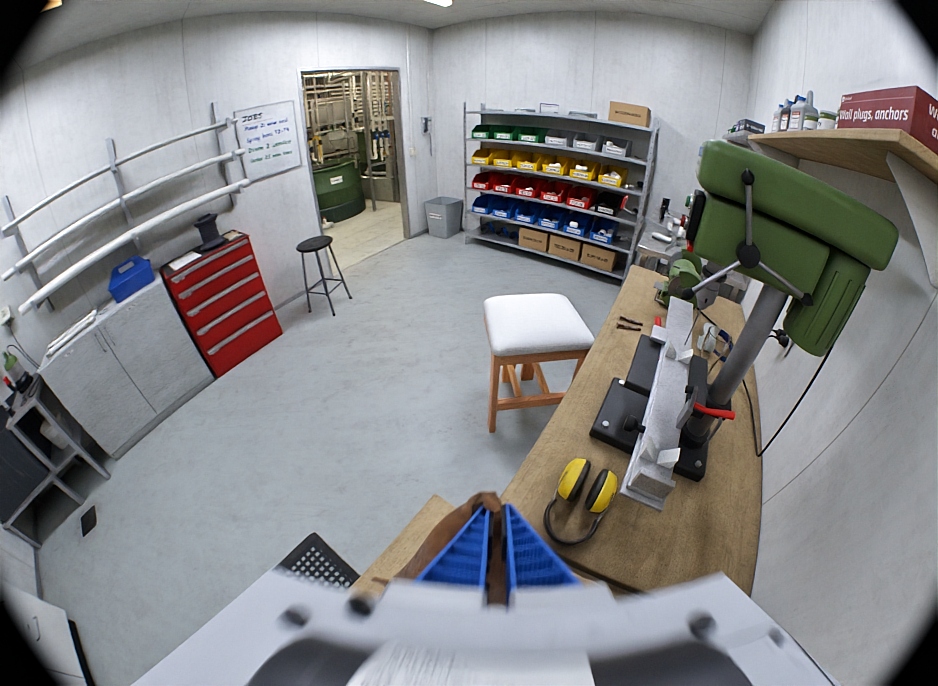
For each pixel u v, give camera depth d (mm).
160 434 1514
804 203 278
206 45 1127
